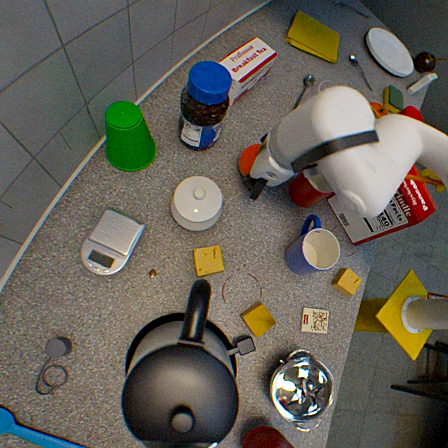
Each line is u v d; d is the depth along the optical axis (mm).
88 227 257
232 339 415
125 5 161
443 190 2447
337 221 611
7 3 73
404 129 296
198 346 218
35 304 199
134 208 310
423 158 345
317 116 220
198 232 390
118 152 263
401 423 1804
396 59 830
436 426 2065
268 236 488
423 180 375
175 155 360
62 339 213
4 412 153
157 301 330
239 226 447
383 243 1907
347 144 240
